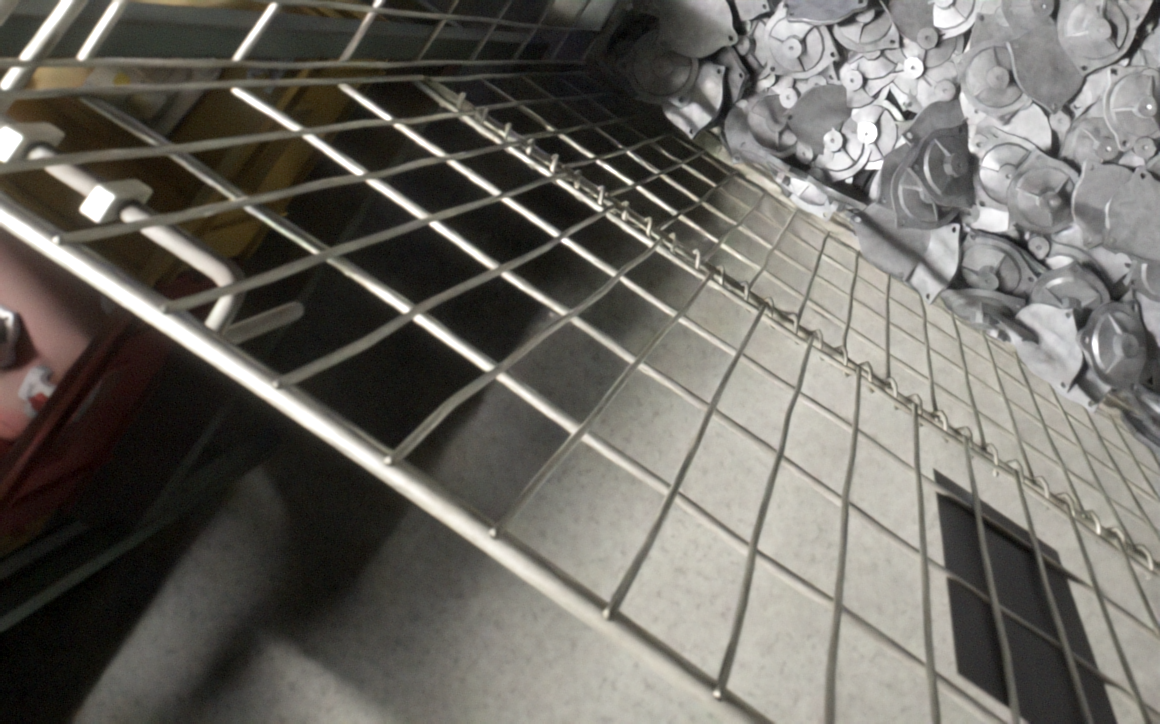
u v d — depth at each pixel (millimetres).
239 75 963
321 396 1160
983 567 505
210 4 969
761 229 1179
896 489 1150
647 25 1007
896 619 1136
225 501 1149
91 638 1135
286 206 965
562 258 1175
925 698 1128
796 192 967
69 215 824
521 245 1176
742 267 1175
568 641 1134
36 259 946
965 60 907
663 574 1141
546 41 1201
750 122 960
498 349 1165
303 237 398
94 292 943
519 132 1190
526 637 1134
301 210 965
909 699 1128
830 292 1172
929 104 924
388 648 1133
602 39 1078
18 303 942
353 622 1136
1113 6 871
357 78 599
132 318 830
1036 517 1147
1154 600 1139
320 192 966
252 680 1130
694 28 944
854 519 1147
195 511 1148
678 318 556
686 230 1179
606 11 1205
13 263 945
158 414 946
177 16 578
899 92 956
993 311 897
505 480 1151
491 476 1151
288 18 692
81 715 1127
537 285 1172
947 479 592
